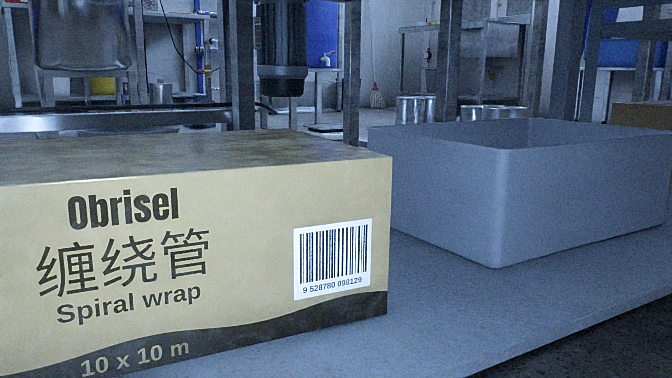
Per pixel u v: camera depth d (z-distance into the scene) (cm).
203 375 42.1
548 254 70.0
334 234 48.2
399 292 58.2
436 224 72.4
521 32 499.7
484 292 58.4
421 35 613.6
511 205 63.8
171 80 474.1
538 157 64.8
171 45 468.3
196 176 41.4
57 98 373.1
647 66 170.7
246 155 49.1
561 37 127.8
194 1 469.4
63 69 255.5
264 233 45.0
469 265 66.5
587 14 440.8
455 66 126.9
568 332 51.9
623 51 376.3
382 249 51.0
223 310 44.7
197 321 43.9
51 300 38.4
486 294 57.9
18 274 37.1
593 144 70.4
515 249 65.9
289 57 138.4
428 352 45.9
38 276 37.7
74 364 40.1
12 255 36.7
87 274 39.2
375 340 47.8
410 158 75.6
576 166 69.3
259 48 139.8
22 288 37.4
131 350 41.8
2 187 35.6
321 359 44.6
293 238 46.4
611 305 55.6
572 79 128.7
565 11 126.2
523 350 48.5
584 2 125.5
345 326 50.4
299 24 139.6
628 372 75.7
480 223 65.5
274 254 45.9
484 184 64.3
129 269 40.5
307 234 47.0
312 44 318.6
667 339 85.1
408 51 608.1
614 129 90.5
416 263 67.0
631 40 370.3
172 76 473.9
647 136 76.6
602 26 133.8
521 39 500.5
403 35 557.1
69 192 37.5
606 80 427.6
